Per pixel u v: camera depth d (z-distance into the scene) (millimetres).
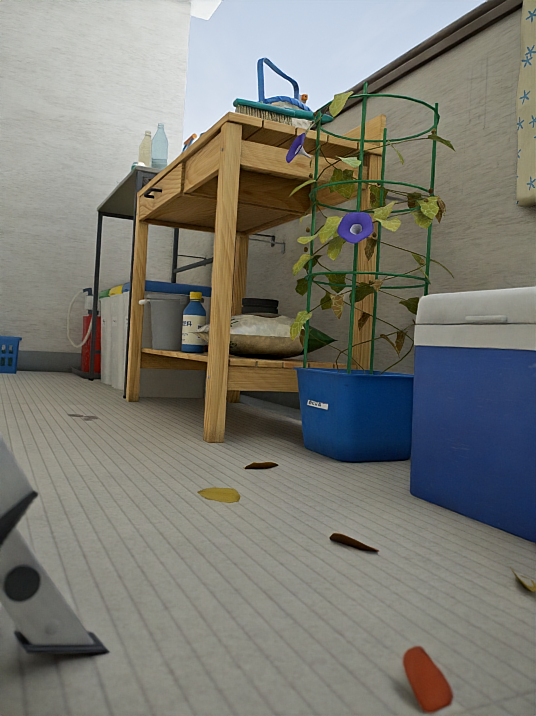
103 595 569
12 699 395
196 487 1014
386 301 1883
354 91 2216
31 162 3630
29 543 695
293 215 2060
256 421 1927
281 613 553
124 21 3830
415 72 1798
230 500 942
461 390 937
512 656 493
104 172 3818
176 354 1887
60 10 3661
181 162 1792
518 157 1386
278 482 1087
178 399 2485
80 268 3780
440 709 413
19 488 397
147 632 502
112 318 2869
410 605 586
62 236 3725
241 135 1465
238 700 412
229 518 846
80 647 452
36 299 3675
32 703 393
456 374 948
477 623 553
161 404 2259
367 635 519
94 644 460
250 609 558
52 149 3678
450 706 418
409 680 423
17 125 3587
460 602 600
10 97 3563
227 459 1274
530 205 1381
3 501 391
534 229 1377
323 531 811
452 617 564
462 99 1610
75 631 451
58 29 3661
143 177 2400
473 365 915
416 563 707
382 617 556
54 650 436
